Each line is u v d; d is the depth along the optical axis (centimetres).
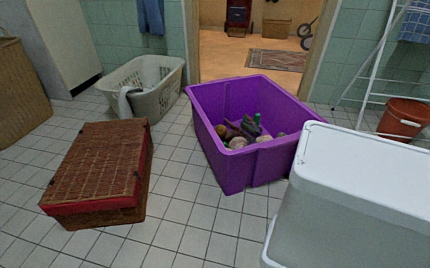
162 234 76.3
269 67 200.4
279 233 53.1
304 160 38.9
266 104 117.6
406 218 31.2
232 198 88.3
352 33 116.8
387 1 103.9
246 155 74.1
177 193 90.2
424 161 39.2
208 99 113.8
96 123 97.9
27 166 101.9
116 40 154.5
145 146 92.0
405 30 96.9
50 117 135.3
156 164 103.2
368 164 38.6
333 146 42.5
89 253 70.9
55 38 128.8
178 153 109.3
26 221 79.6
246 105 126.1
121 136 90.7
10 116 110.3
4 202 86.1
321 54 128.6
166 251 71.7
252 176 87.5
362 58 123.7
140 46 153.2
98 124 96.9
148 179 93.8
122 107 105.2
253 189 91.8
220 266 68.1
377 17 109.3
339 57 126.5
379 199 32.3
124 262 68.8
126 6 136.7
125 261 69.1
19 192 89.9
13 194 89.1
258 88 121.3
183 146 113.5
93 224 75.9
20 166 101.9
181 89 165.4
